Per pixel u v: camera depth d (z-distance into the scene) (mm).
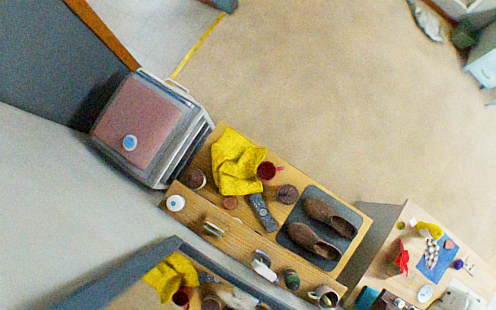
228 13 2172
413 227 1292
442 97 2124
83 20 887
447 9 2077
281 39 2160
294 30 2168
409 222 1295
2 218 309
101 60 1171
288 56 2147
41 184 518
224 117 2104
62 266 342
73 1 771
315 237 1222
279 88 2123
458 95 2128
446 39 2088
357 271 1387
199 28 2171
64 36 860
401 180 2061
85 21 899
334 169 2070
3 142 514
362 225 1285
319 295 961
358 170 2069
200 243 979
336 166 2072
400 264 1147
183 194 1071
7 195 370
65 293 294
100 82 1267
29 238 332
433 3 2140
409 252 1281
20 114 793
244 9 2187
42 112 980
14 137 596
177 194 1071
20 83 774
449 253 1275
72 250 403
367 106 2113
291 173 1308
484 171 2065
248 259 1049
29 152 604
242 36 2163
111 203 753
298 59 2145
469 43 1996
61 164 723
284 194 1225
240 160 1234
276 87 2124
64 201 540
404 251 1246
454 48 2173
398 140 2089
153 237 738
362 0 2204
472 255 1272
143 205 959
